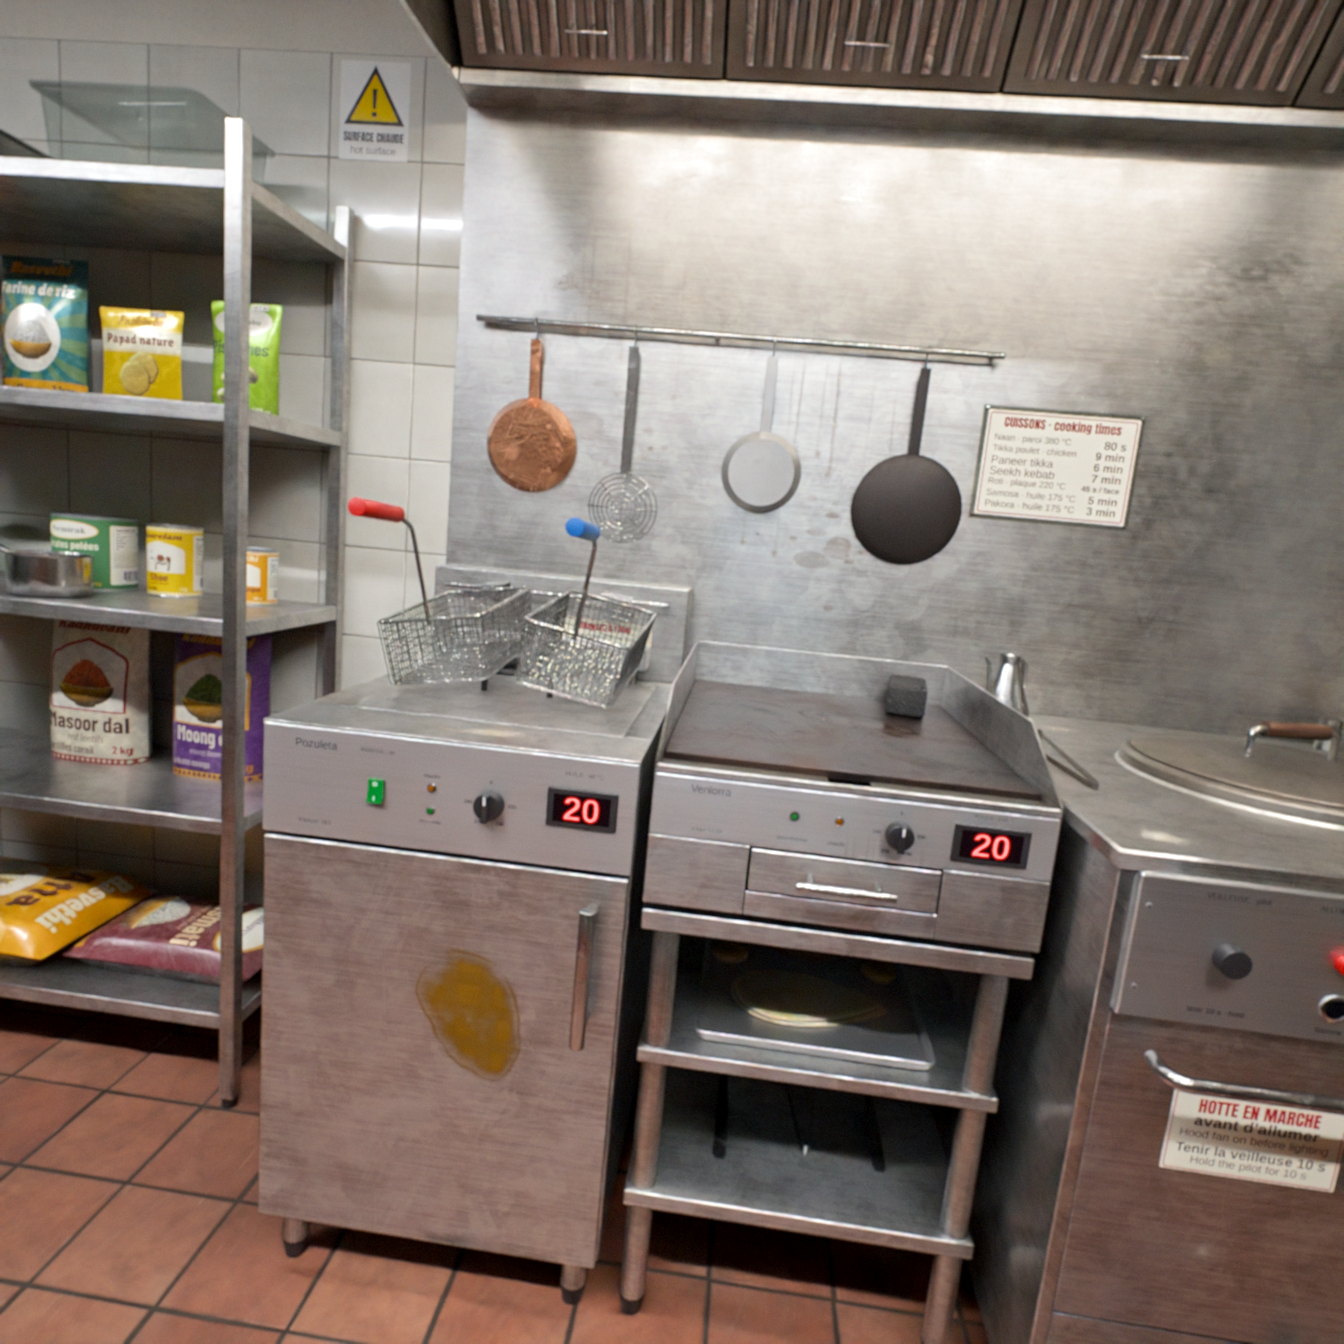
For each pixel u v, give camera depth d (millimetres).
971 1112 1209
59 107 1823
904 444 1756
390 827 1197
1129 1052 1006
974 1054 1201
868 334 1730
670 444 1802
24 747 1905
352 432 1866
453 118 1747
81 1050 1812
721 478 1802
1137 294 1670
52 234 1774
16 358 1728
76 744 1838
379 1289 1324
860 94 1586
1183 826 1081
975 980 1454
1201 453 1703
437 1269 1368
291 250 1730
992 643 1799
